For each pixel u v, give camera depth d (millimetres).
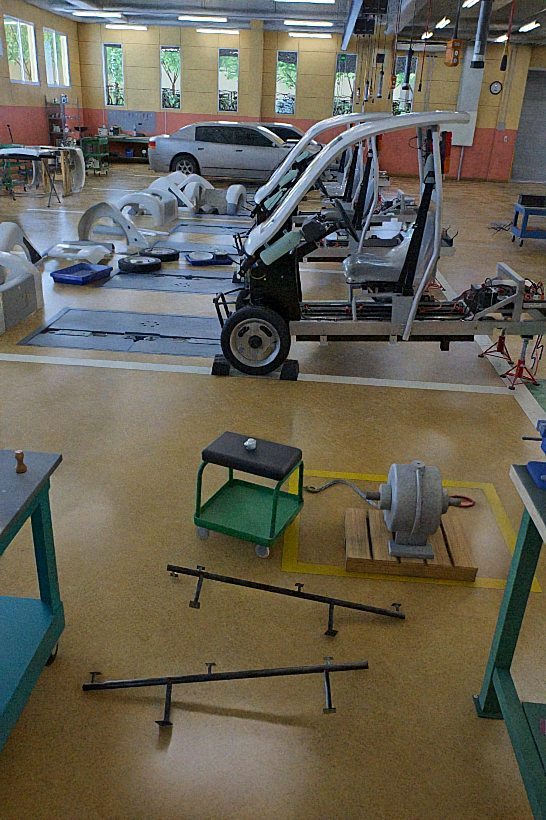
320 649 2200
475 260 8562
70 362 4528
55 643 1976
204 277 7049
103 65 19690
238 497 2863
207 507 2777
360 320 4459
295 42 19079
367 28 15187
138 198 9802
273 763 1806
